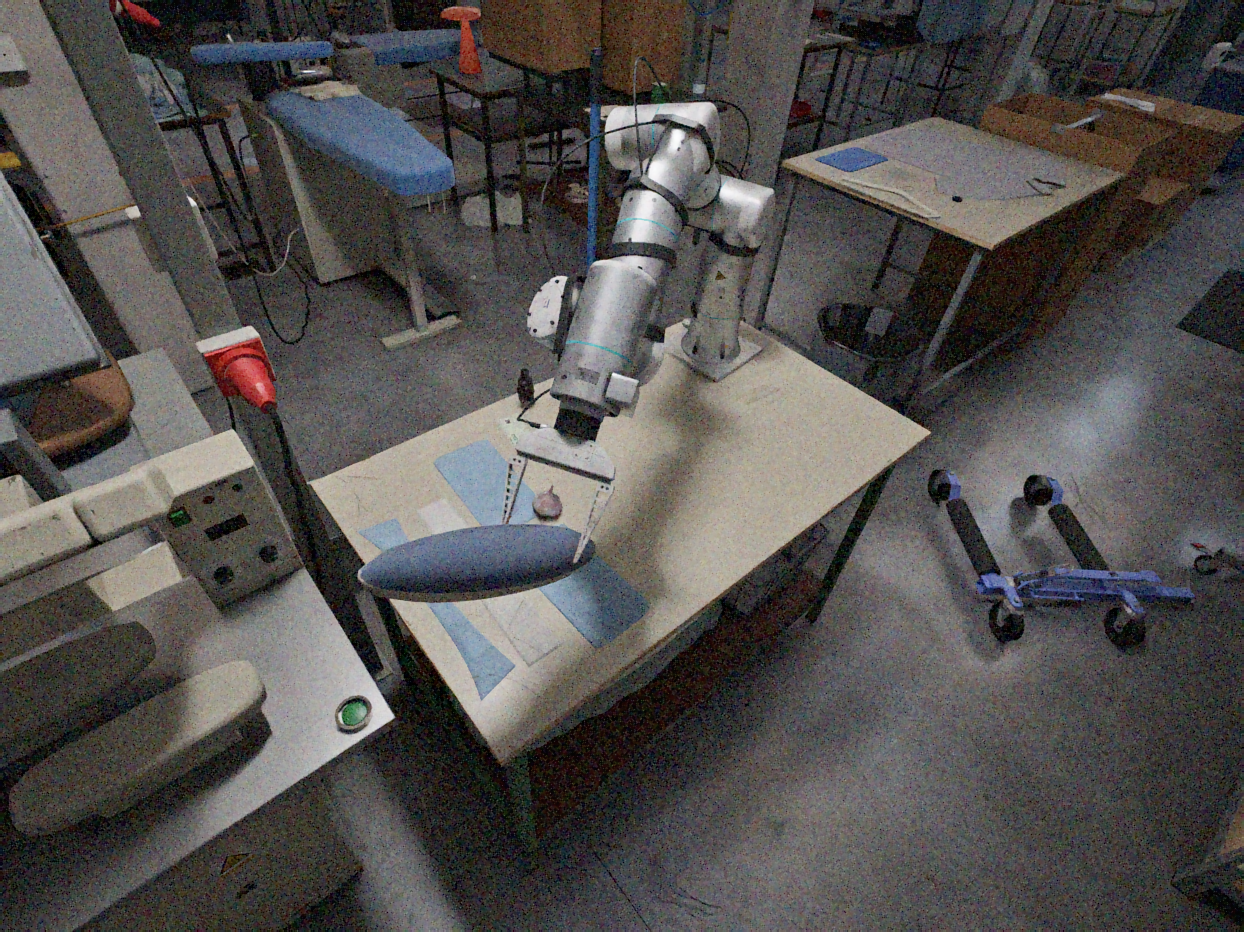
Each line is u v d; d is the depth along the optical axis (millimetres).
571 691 986
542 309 899
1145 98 4322
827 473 1372
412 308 2984
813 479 1356
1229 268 4181
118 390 1366
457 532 749
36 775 767
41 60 1862
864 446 1443
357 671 984
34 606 1060
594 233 1557
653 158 991
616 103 3369
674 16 3338
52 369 1163
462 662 1010
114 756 788
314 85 2953
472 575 720
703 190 1270
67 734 893
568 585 1126
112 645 892
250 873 1164
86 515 635
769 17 3653
